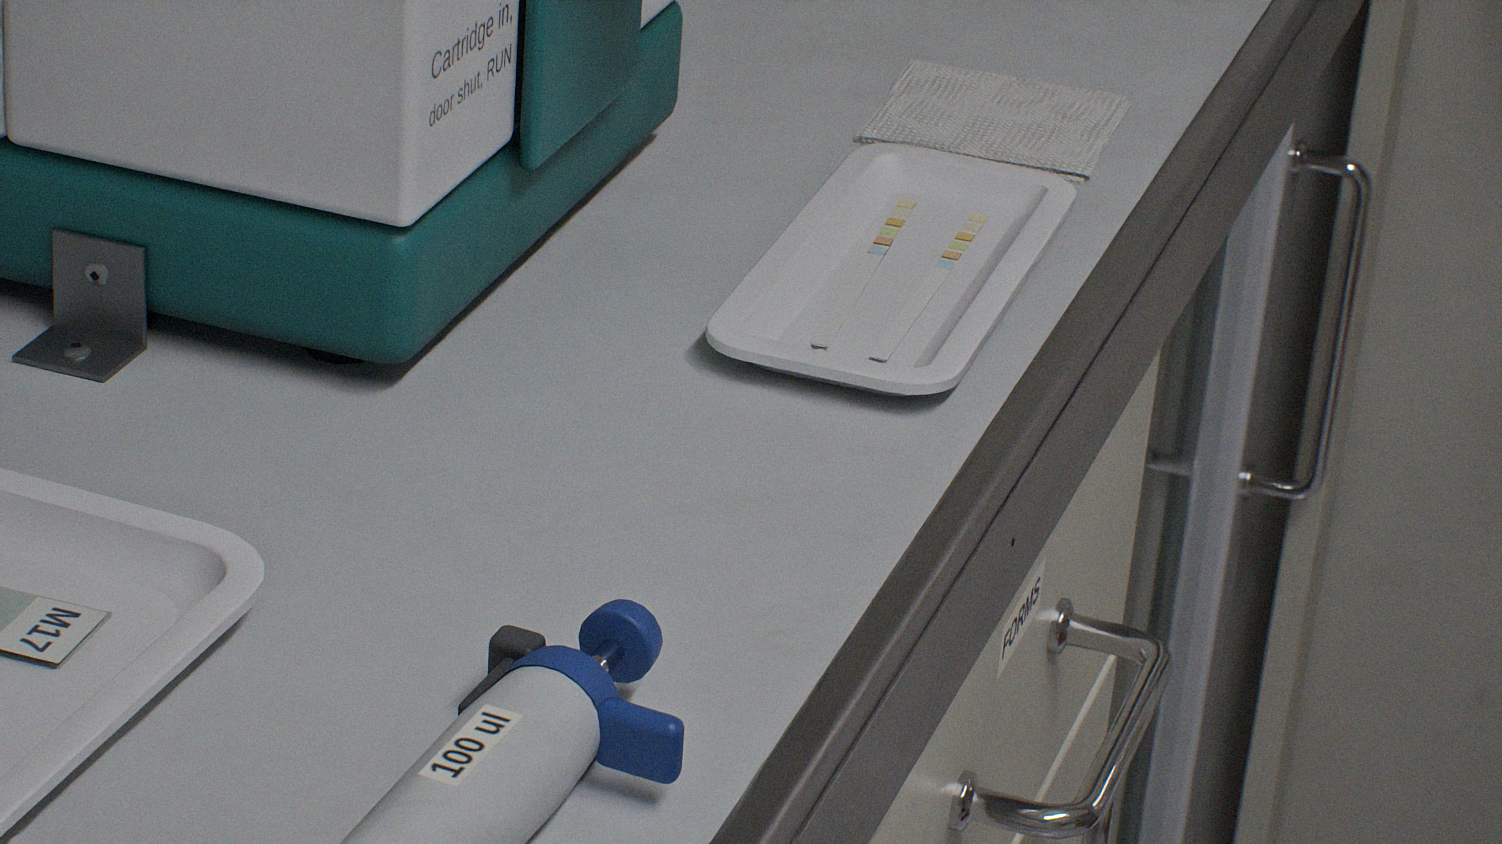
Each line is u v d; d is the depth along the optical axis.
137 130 0.891
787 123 1.098
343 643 0.790
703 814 0.738
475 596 0.814
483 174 0.923
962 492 0.850
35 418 0.878
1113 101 1.129
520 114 0.951
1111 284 0.970
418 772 0.696
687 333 0.953
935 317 0.967
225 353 0.920
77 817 0.718
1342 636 1.881
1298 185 1.783
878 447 0.899
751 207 1.035
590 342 0.943
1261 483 1.747
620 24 0.974
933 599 0.811
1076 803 0.975
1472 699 1.871
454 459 0.875
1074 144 1.091
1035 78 1.152
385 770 0.744
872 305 0.971
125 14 0.878
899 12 1.200
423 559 0.828
